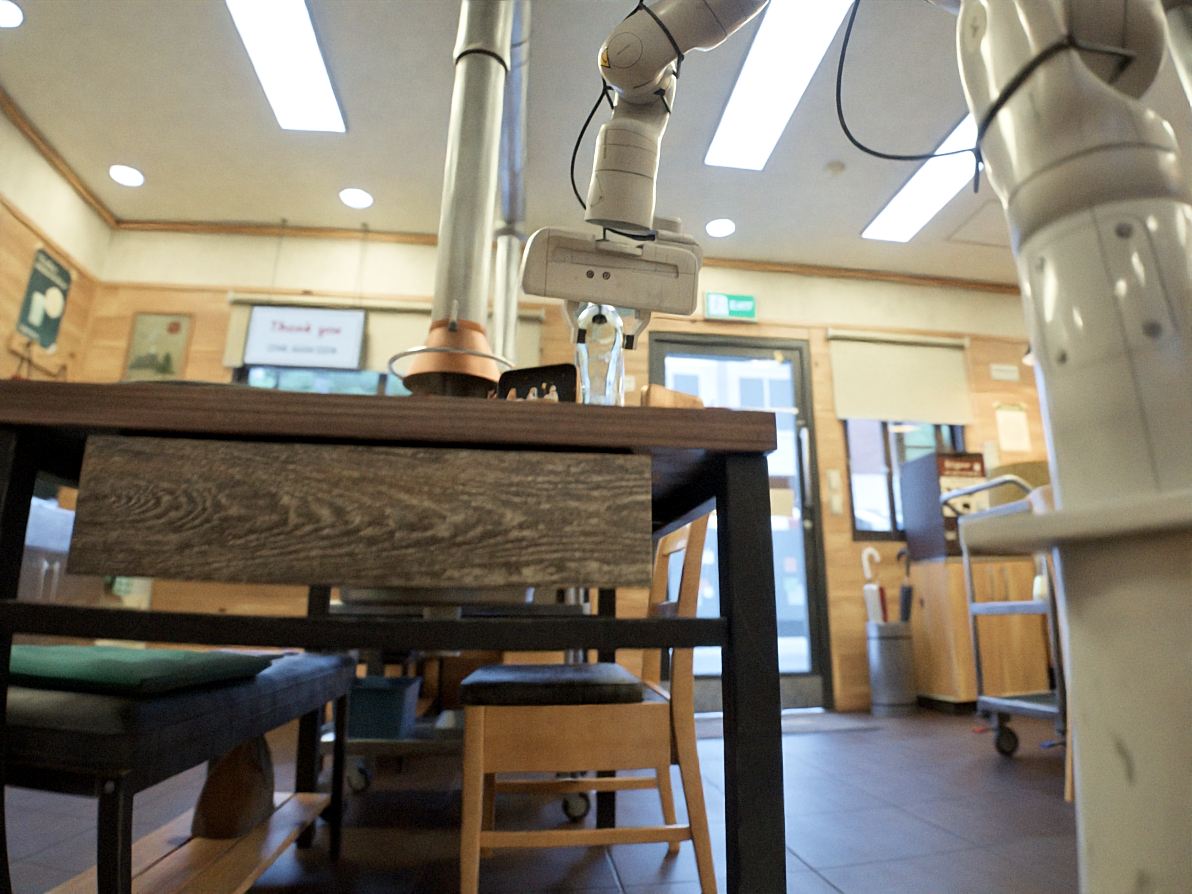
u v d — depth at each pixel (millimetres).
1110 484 291
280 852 1081
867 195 3573
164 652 890
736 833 577
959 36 410
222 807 1089
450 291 1234
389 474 597
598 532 615
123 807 558
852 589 3829
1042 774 2038
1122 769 263
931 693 3536
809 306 4278
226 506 565
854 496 4054
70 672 636
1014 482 2194
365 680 2036
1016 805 1732
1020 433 4295
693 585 1296
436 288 1253
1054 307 326
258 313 3521
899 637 3485
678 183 3471
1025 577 3545
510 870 1381
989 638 3419
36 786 542
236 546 558
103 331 3486
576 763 1187
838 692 3660
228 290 3658
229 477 572
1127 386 291
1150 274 296
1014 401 4355
